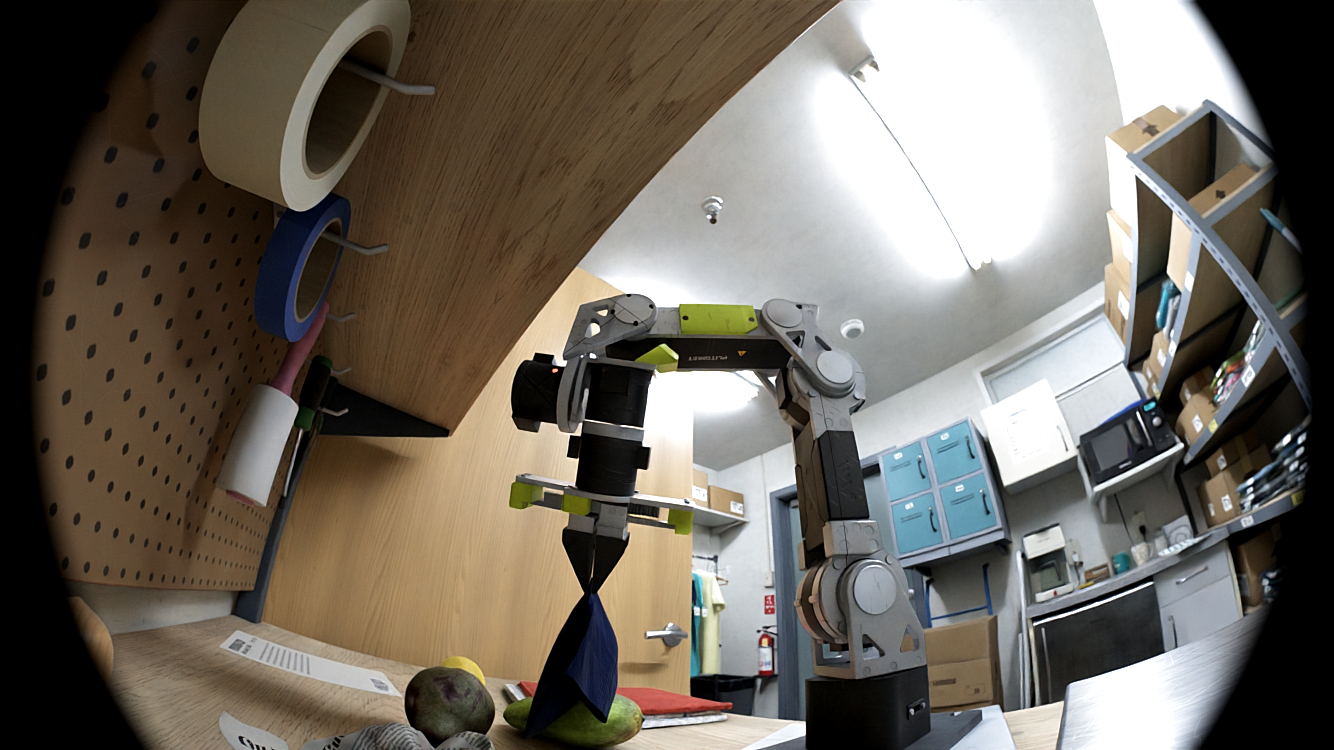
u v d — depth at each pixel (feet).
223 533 0.831
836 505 0.967
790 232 5.502
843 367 1.188
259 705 0.451
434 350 1.734
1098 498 4.224
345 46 0.315
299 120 0.318
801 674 7.959
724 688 7.638
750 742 1.036
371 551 1.996
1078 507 4.694
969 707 3.661
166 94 0.186
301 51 0.257
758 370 1.439
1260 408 1.722
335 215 0.704
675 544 3.507
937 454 6.328
